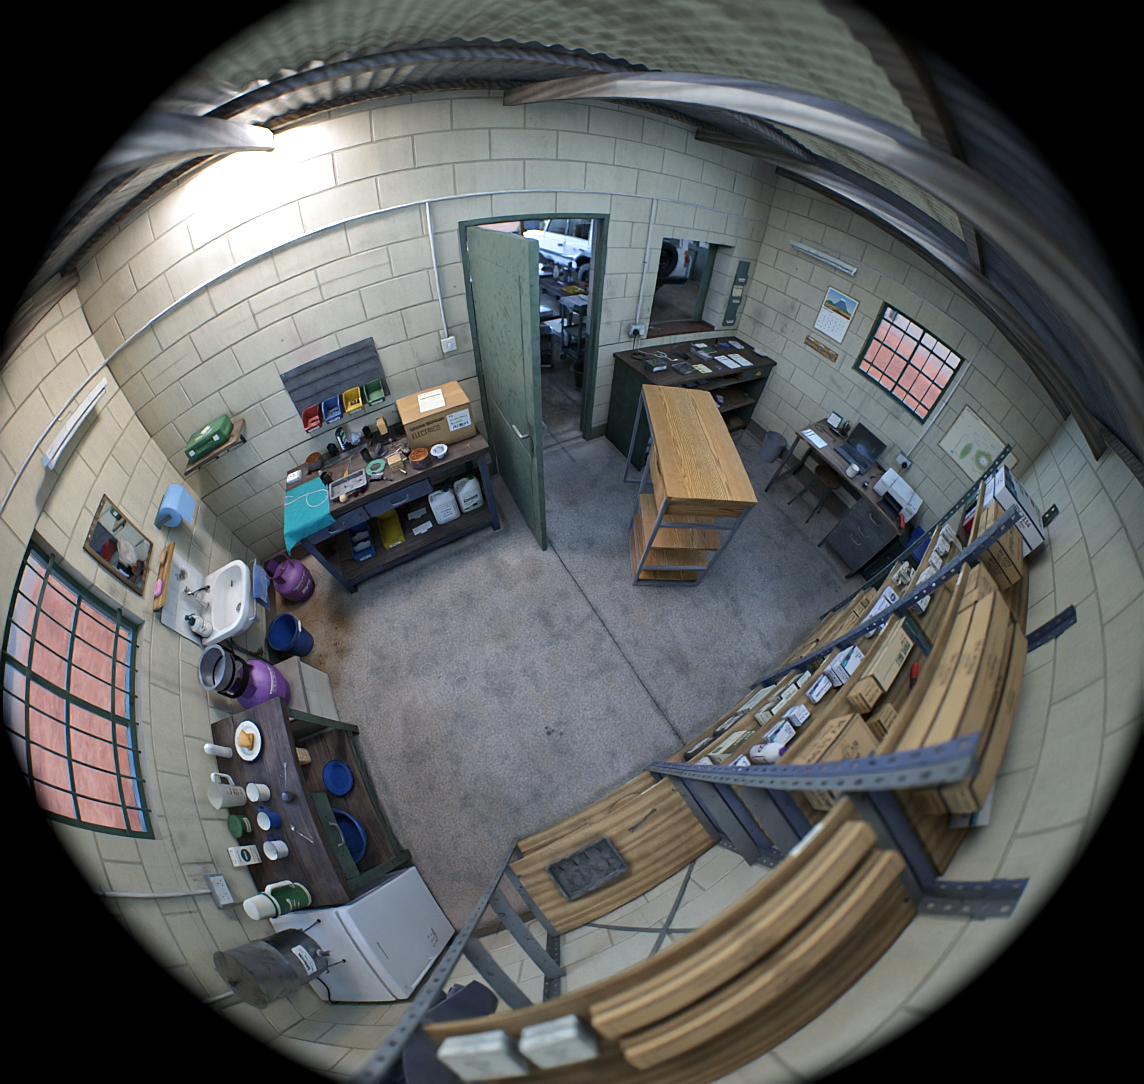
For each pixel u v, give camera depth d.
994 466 0.872
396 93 0.567
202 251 0.650
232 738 0.931
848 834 0.297
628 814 1.186
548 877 1.001
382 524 2.457
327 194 0.874
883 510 2.001
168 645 0.870
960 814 0.246
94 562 0.500
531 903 0.926
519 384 1.590
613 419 3.117
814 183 1.468
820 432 2.493
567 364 4.260
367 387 1.801
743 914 0.265
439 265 1.505
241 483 1.664
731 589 2.437
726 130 1.203
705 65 0.320
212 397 1.200
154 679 0.692
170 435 1.112
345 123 0.612
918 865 0.236
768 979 0.145
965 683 0.341
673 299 6.472
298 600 2.167
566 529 2.701
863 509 2.154
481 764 1.695
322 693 1.702
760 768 0.726
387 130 0.756
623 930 0.728
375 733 1.725
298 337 1.343
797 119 0.274
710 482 1.701
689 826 1.141
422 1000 0.176
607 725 1.872
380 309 1.519
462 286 1.673
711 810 0.925
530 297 1.113
